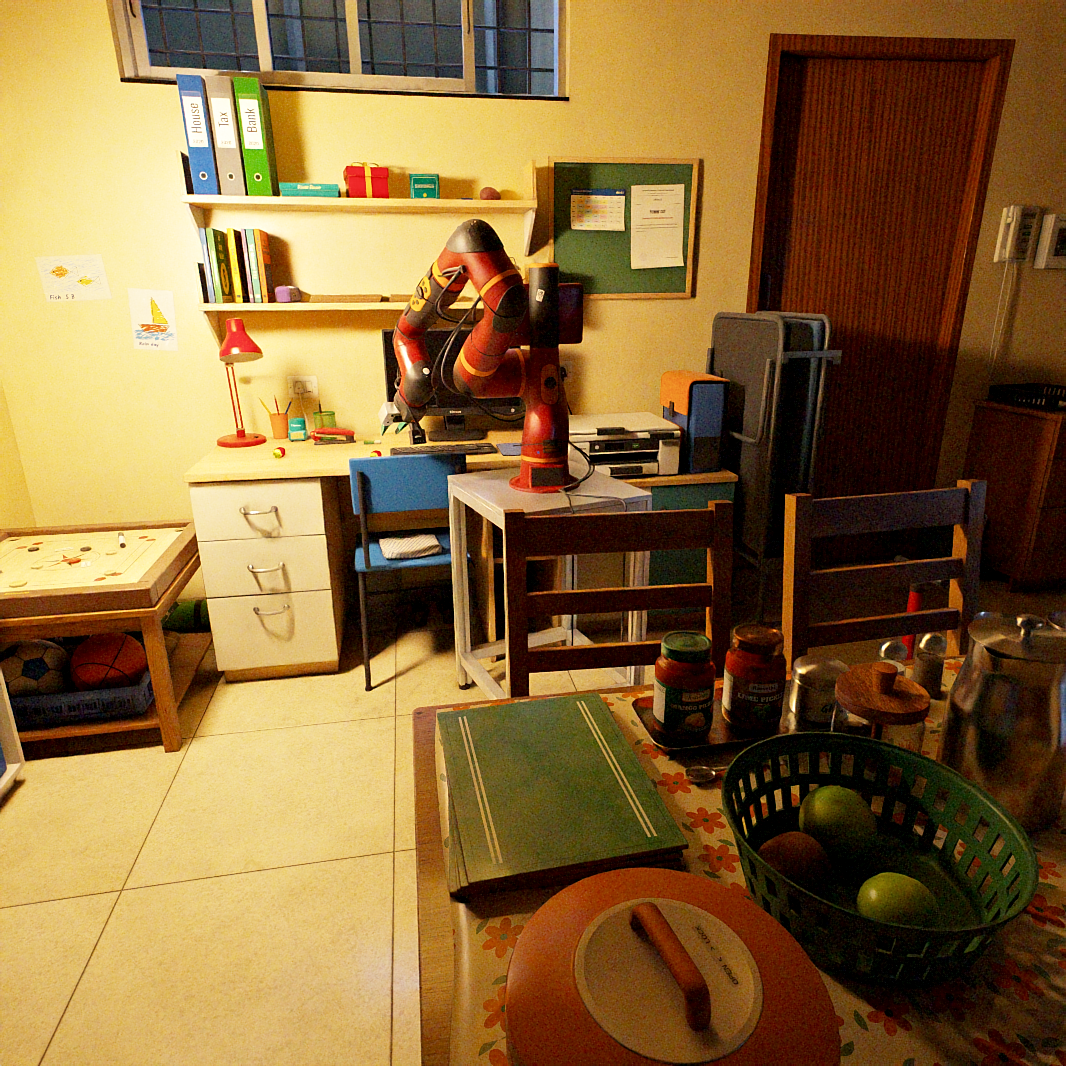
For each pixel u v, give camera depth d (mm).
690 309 3017
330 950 1529
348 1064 1310
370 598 2874
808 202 3041
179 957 1522
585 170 2775
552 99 2693
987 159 3039
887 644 980
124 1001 1434
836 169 3020
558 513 1956
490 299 1683
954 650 1592
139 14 2502
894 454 3468
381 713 2364
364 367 2869
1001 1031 570
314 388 2852
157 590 2081
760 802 759
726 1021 462
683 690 889
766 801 767
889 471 3491
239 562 2400
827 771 864
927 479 3453
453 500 2278
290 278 2729
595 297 2917
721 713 977
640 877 584
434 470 2312
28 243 2561
